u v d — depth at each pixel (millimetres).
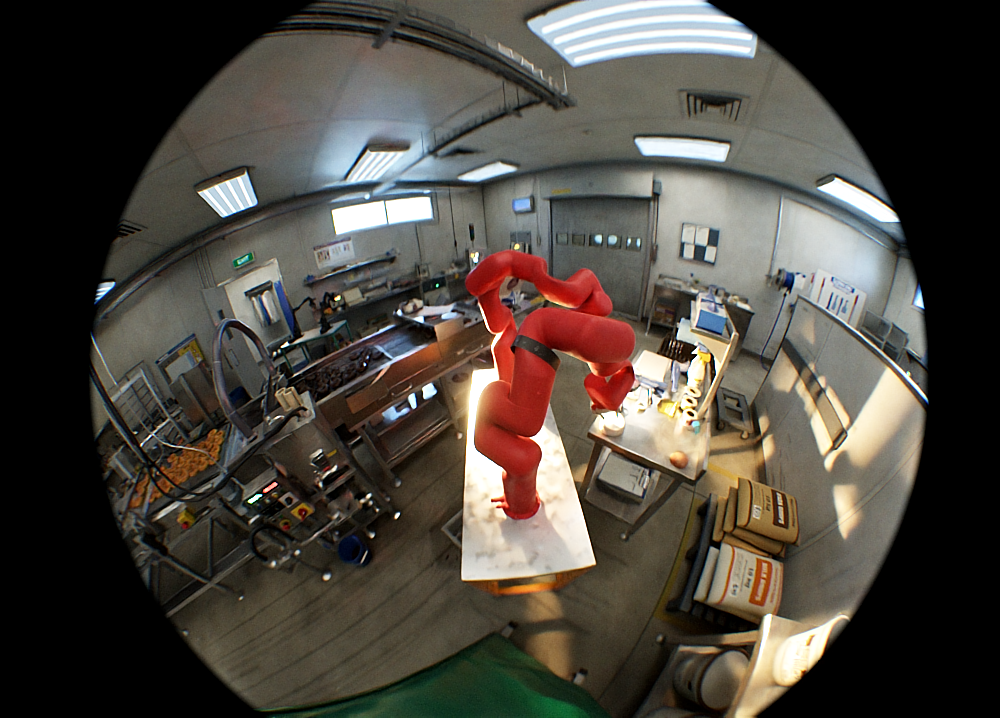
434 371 1591
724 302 2405
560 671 558
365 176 2328
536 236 4608
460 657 244
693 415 851
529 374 419
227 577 547
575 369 2813
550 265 4723
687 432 827
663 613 703
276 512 626
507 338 946
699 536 1023
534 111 1431
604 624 746
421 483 1633
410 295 4488
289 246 2384
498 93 1100
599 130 1730
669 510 1247
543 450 841
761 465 1221
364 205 3094
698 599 575
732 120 662
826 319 669
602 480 1250
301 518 735
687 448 761
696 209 2394
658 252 3216
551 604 896
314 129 869
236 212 1341
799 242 1386
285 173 1292
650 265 3431
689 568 875
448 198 4267
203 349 1643
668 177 2396
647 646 570
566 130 1841
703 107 697
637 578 929
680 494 1324
